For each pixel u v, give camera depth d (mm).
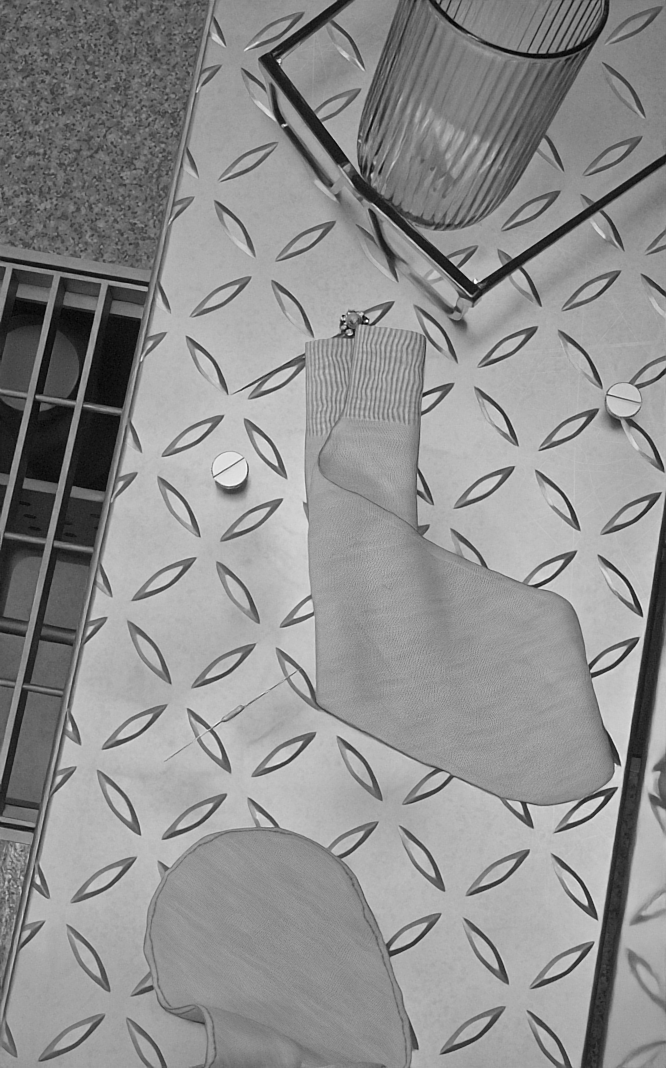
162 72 1492
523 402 897
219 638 874
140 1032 839
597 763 853
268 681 870
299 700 869
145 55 1495
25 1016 840
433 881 852
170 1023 840
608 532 885
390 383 889
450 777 862
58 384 1556
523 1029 840
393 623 866
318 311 906
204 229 914
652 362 901
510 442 893
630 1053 741
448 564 879
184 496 888
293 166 921
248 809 859
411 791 860
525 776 858
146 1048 838
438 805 859
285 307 907
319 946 844
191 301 907
